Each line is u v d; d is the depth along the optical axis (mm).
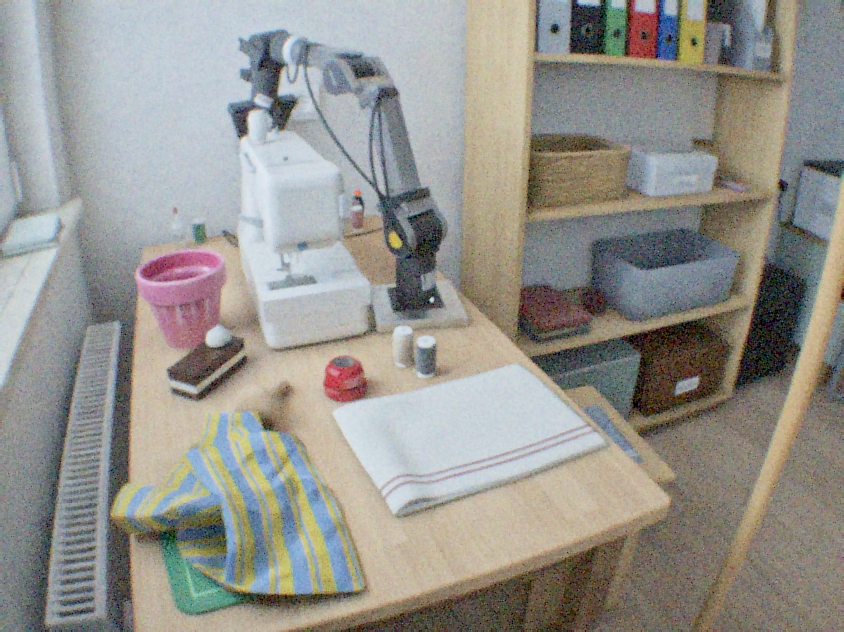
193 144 1352
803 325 2183
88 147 1259
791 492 1648
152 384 868
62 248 953
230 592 543
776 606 1282
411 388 872
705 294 1774
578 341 1612
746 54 1482
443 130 1567
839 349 2026
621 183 1504
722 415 2023
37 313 748
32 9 963
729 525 1555
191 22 1233
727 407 2065
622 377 1796
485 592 658
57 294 1045
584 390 1382
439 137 1572
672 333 1984
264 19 1290
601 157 1443
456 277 1769
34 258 884
